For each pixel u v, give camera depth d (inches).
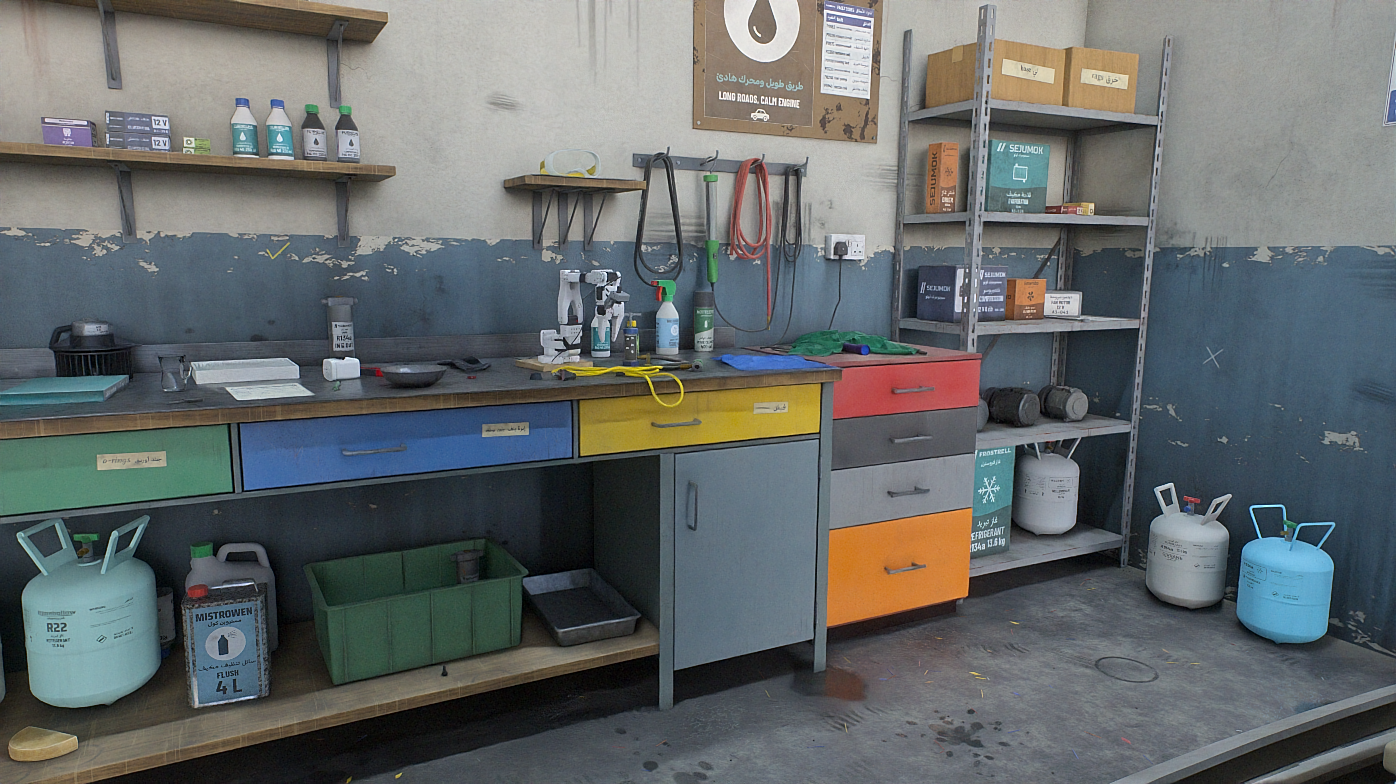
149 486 70.85
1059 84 124.60
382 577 98.14
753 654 109.30
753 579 98.98
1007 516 132.79
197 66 89.13
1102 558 145.84
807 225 124.60
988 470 129.35
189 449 71.75
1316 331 116.66
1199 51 127.97
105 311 88.34
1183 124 130.54
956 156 126.82
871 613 113.44
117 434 69.41
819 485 101.39
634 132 110.95
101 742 75.62
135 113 82.43
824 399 100.08
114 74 85.38
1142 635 116.61
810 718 94.48
